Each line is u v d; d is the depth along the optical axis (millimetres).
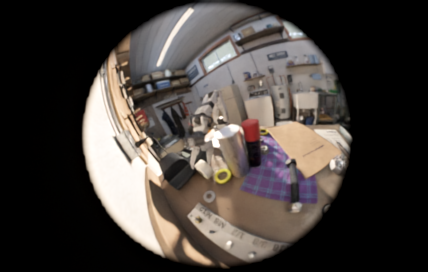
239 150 162
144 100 1968
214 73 2411
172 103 2896
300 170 120
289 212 64
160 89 2119
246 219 95
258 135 161
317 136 151
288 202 83
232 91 1894
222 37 1346
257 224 77
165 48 1154
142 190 126
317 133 163
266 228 61
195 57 2292
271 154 223
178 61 2214
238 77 2078
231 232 74
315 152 121
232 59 1765
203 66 2454
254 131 155
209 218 113
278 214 74
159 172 502
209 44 1692
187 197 187
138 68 1237
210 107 245
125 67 415
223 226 90
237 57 1649
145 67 1438
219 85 2619
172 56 1724
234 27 939
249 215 101
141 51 739
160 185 248
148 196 116
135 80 1504
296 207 54
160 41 823
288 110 1407
